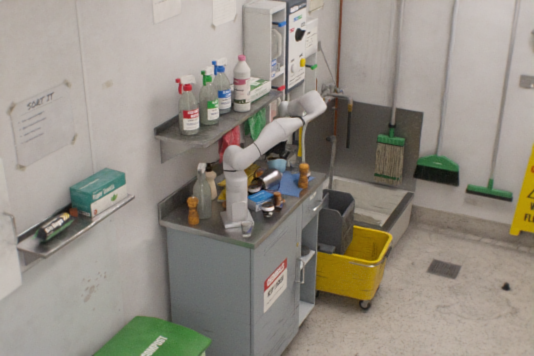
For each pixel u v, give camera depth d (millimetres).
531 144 4564
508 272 4600
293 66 3882
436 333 4046
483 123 4645
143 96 3024
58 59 2531
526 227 4717
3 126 2365
